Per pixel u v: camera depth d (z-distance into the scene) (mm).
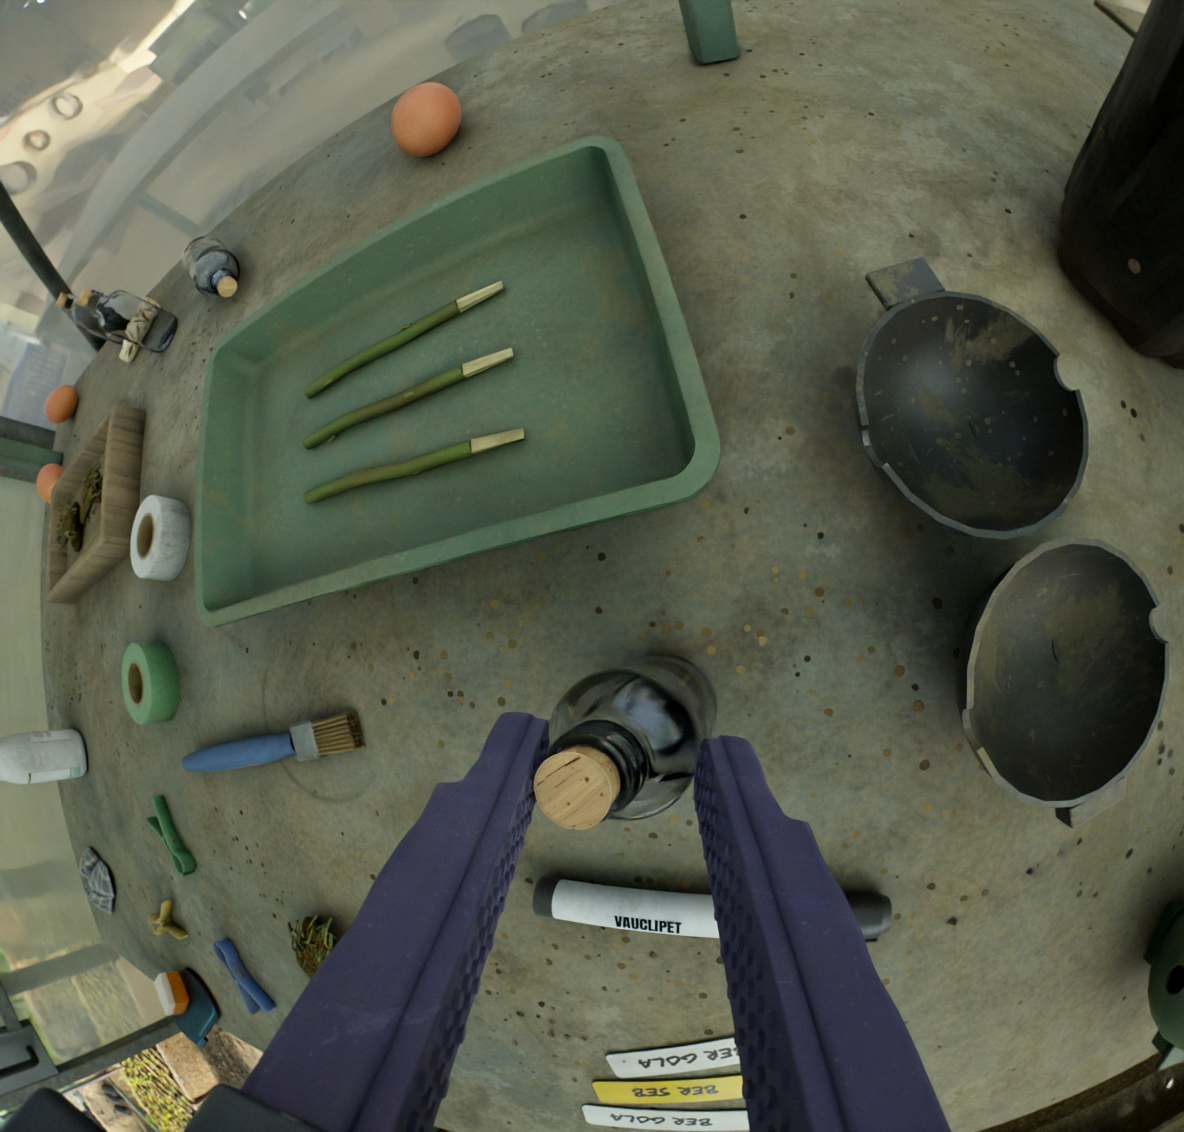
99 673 333
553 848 192
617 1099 166
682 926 157
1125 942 106
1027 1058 110
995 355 136
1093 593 121
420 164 260
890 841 154
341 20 246
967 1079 119
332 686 233
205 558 230
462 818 71
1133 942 104
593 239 209
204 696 269
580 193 206
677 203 202
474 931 53
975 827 144
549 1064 180
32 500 549
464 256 229
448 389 223
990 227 156
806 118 186
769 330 185
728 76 202
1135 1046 83
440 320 224
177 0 149
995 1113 106
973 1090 115
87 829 348
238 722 256
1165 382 126
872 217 174
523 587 206
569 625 199
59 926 396
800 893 59
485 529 174
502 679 205
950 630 156
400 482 225
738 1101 151
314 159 306
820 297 180
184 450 302
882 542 167
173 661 281
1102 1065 89
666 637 187
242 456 261
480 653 209
